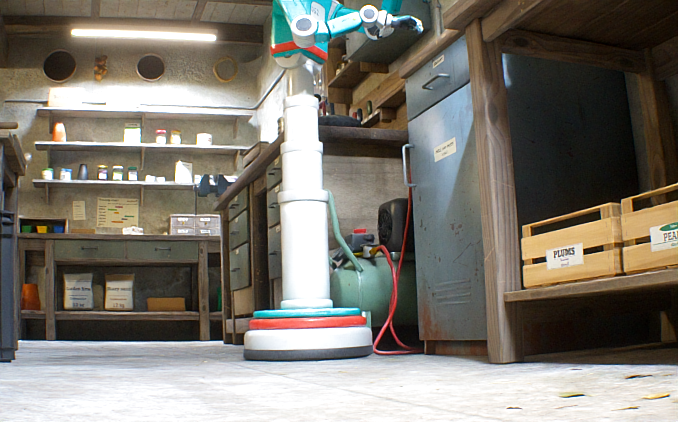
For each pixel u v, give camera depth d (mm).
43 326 5675
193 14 5667
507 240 1525
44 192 5863
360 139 2983
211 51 6549
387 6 2389
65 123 6015
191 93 6425
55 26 5849
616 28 1649
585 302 1578
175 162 6278
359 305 2455
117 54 6261
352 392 1060
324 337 2081
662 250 1096
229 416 799
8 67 5915
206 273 5647
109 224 6003
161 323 6008
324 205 2306
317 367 1746
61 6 5700
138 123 6078
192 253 5641
